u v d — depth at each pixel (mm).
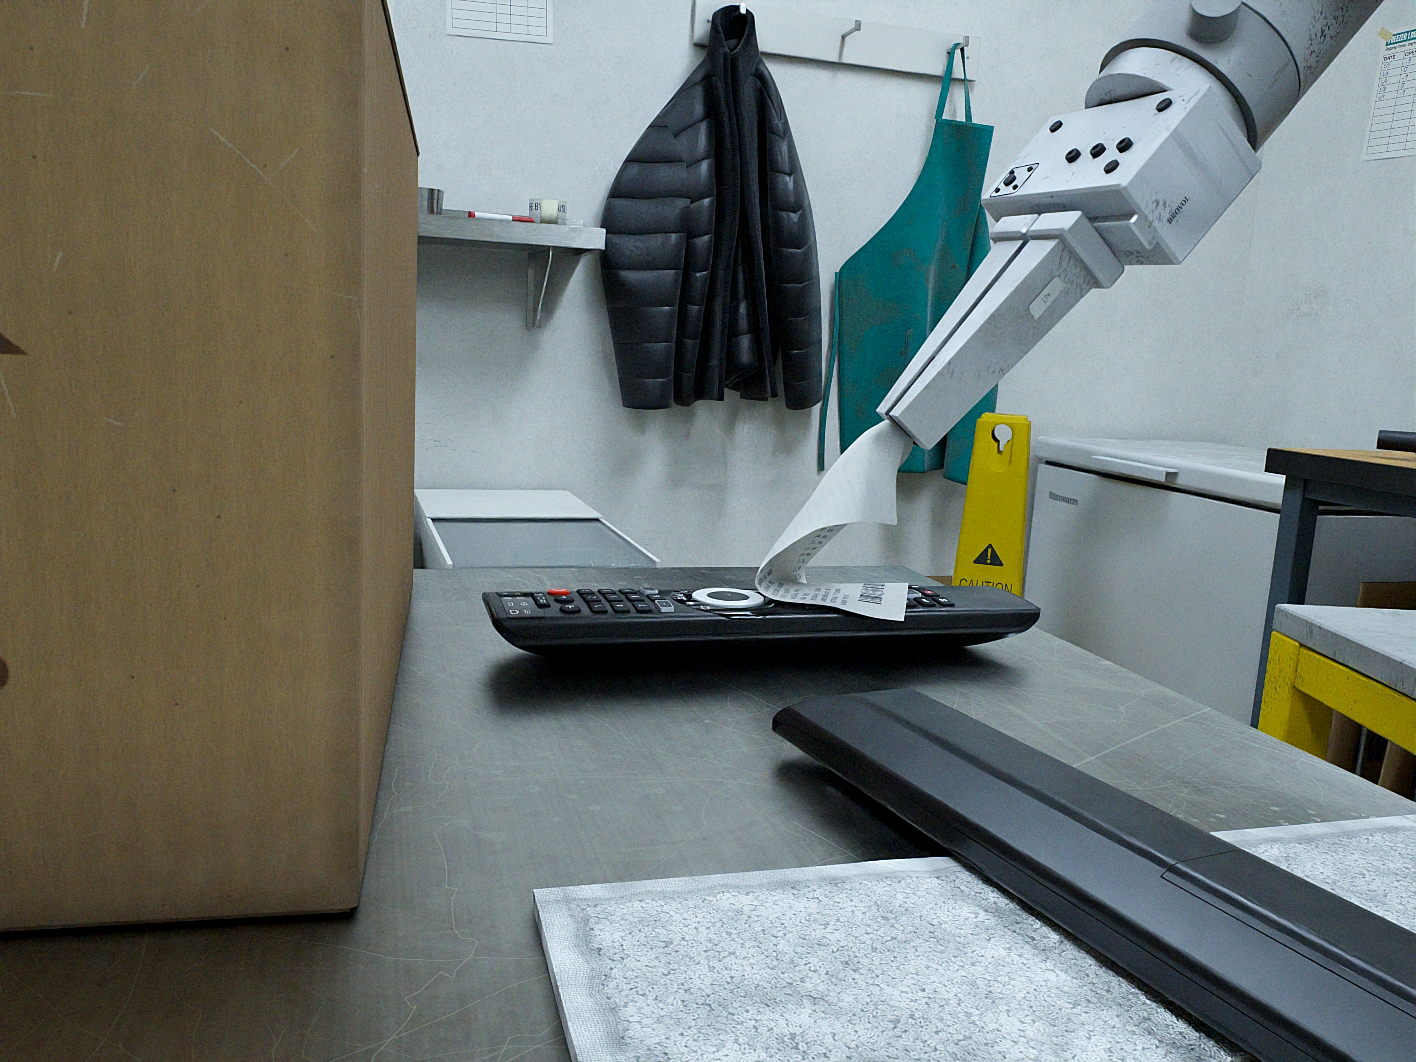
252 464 212
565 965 211
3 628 207
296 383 211
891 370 2574
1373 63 2500
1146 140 419
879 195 2540
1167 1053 194
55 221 197
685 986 206
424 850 263
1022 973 216
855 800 306
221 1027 194
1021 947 226
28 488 204
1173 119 415
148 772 218
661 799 300
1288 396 2727
